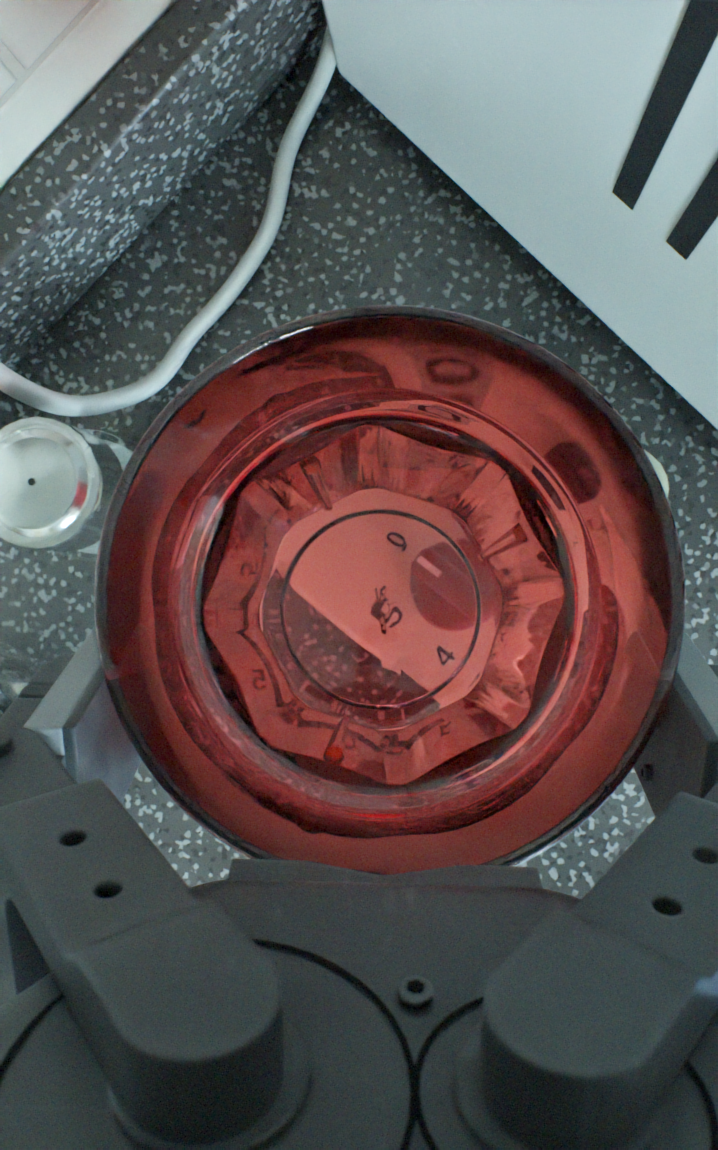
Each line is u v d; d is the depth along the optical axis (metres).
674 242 0.215
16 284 0.296
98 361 0.331
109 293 0.331
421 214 0.319
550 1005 0.071
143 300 0.329
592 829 0.311
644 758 0.152
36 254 0.291
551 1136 0.067
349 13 0.259
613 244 0.243
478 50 0.217
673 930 0.082
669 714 0.139
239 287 0.321
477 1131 0.070
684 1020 0.073
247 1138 0.070
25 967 0.101
